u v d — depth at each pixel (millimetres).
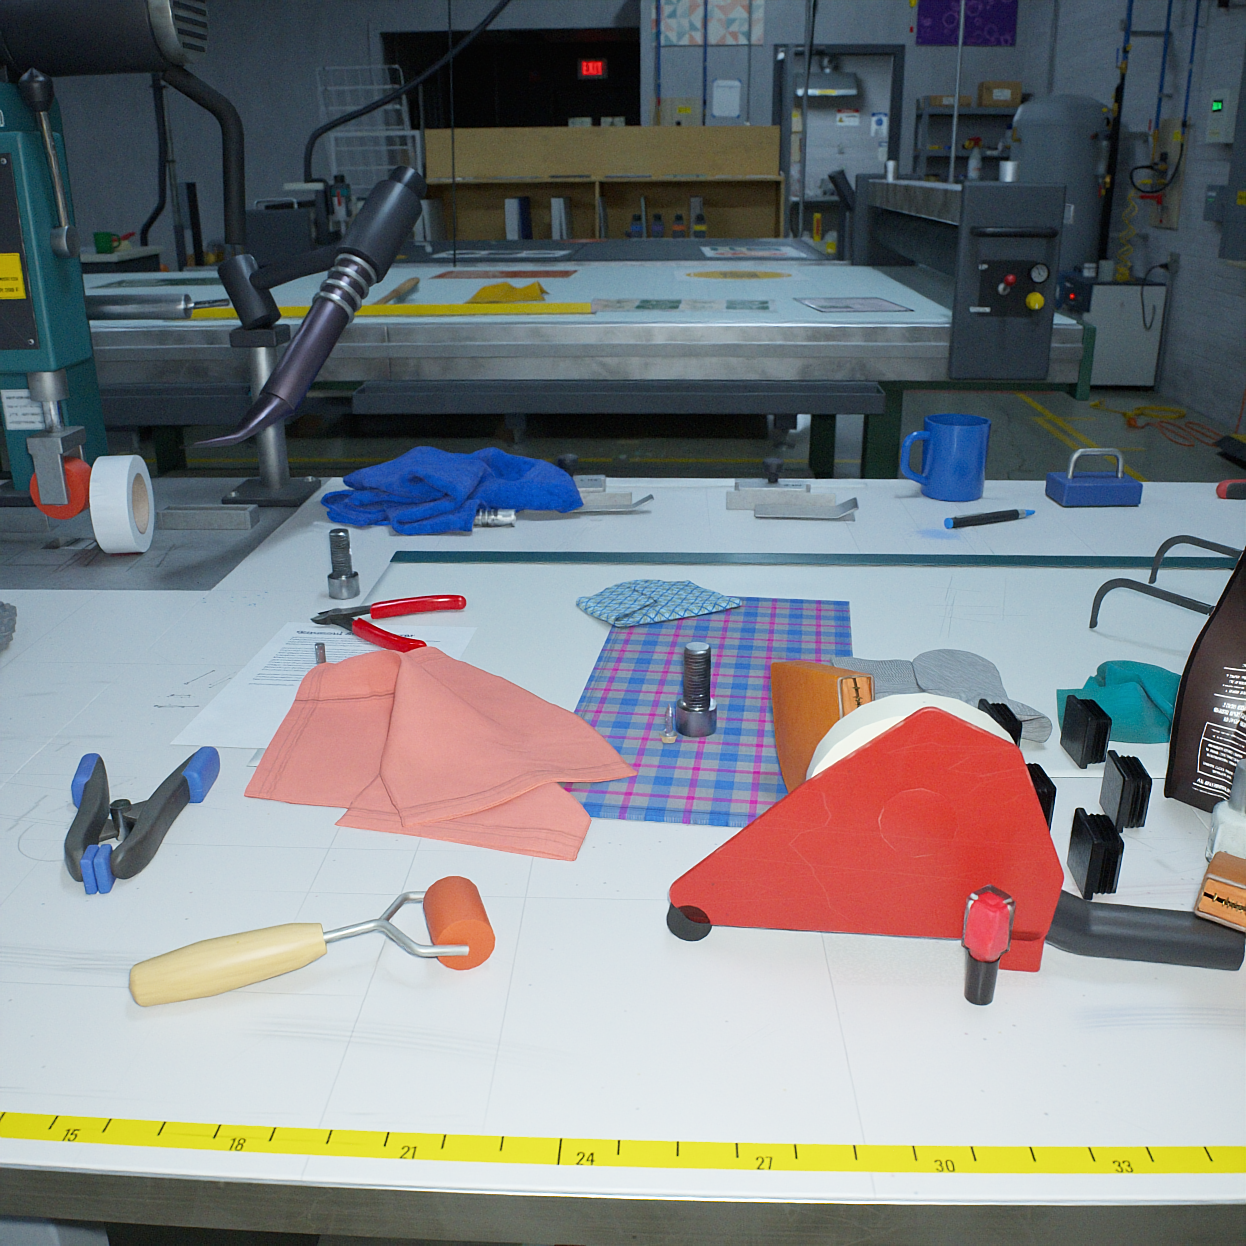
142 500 1347
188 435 6041
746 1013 602
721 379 2731
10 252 1207
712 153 8465
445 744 850
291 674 1004
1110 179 7008
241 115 10626
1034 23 9367
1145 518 1425
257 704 949
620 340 2710
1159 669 939
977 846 607
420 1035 588
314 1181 503
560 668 1014
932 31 9587
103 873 697
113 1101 544
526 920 679
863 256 4158
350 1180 503
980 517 1395
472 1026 595
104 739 895
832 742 613
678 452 5566
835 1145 519
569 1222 501
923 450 1508
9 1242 597
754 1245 502
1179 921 614
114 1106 541
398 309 2841
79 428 1337
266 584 1223
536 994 618
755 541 1346
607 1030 591
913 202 3272
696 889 646
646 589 1167
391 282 3670
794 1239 499
